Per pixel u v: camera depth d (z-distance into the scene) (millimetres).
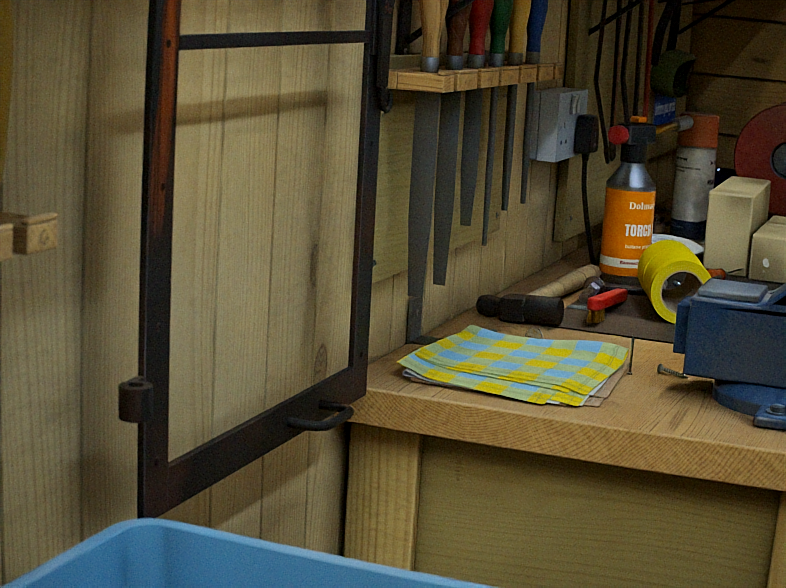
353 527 1430
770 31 2771
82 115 933
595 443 1295
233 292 1167
